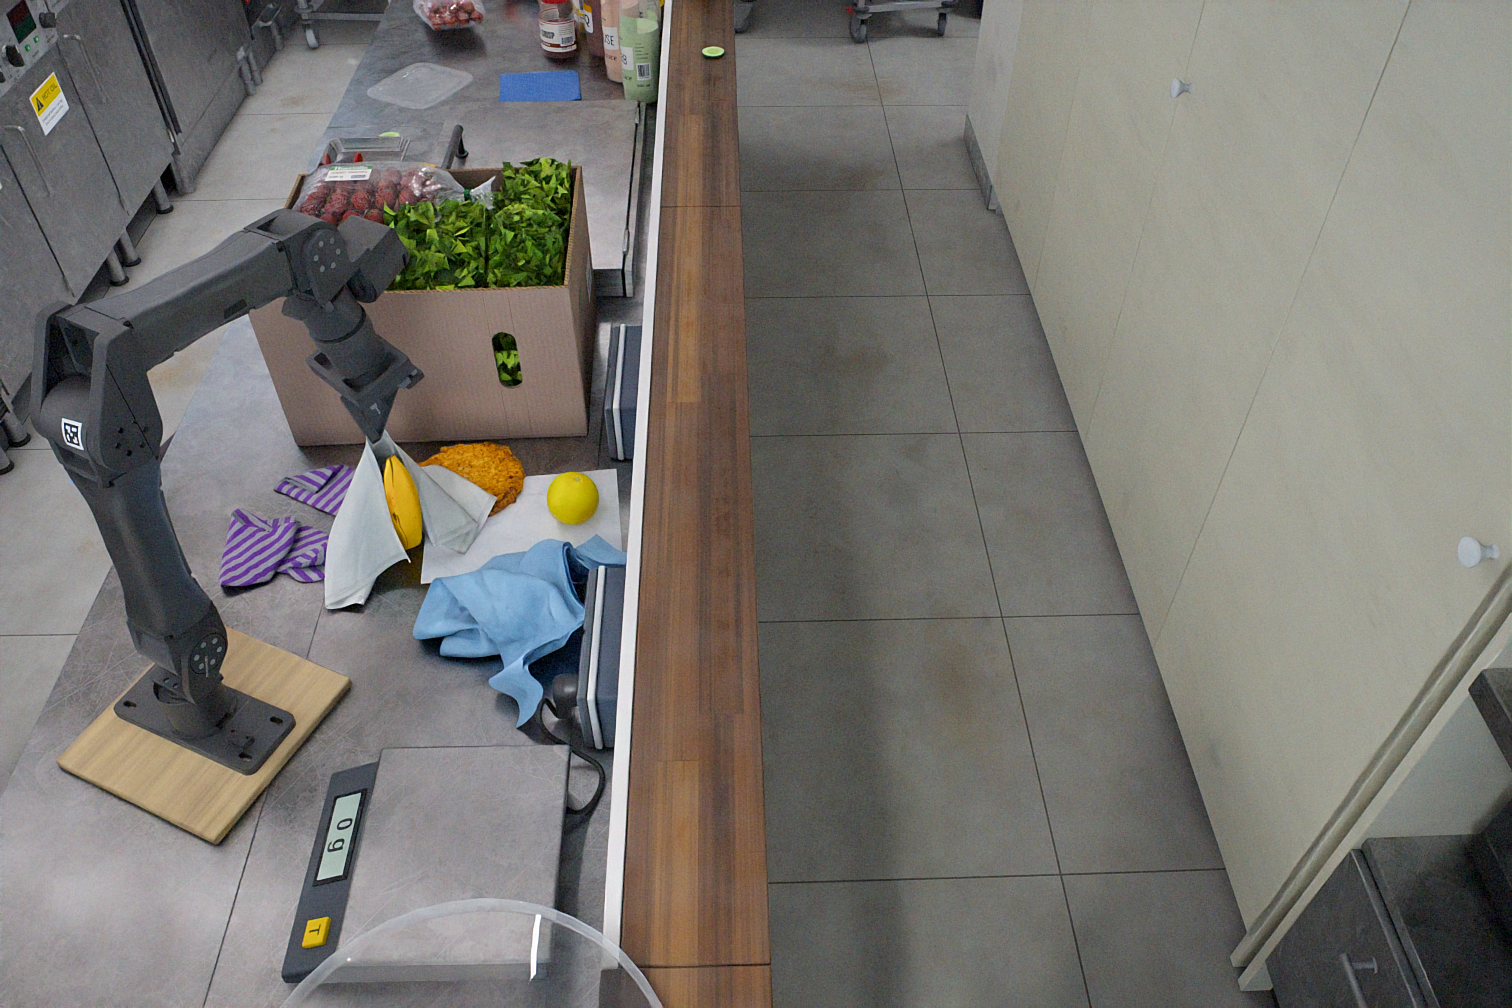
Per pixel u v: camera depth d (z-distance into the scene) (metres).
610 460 1.495
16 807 1.133
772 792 2.173
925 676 2.364
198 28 3.667
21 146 2.750
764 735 2.262
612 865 0.924
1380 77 1.450
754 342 3.156
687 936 0.882
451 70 2.309
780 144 3.946
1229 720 1.941
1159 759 2.225
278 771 1.162
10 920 1.050
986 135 3.652
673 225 1.599
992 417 2.939
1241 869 1.900
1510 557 1.224
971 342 3.161
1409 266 1.398
